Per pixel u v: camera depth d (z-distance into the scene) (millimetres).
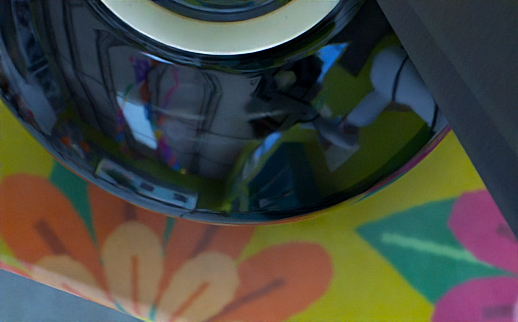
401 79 215
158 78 202
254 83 204
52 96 208
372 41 209
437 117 224
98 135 209
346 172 220
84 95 205
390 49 211
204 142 208
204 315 264
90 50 202
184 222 263
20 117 215
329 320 268
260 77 204
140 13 195
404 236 271
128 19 195
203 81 203
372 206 270
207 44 196
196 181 214
